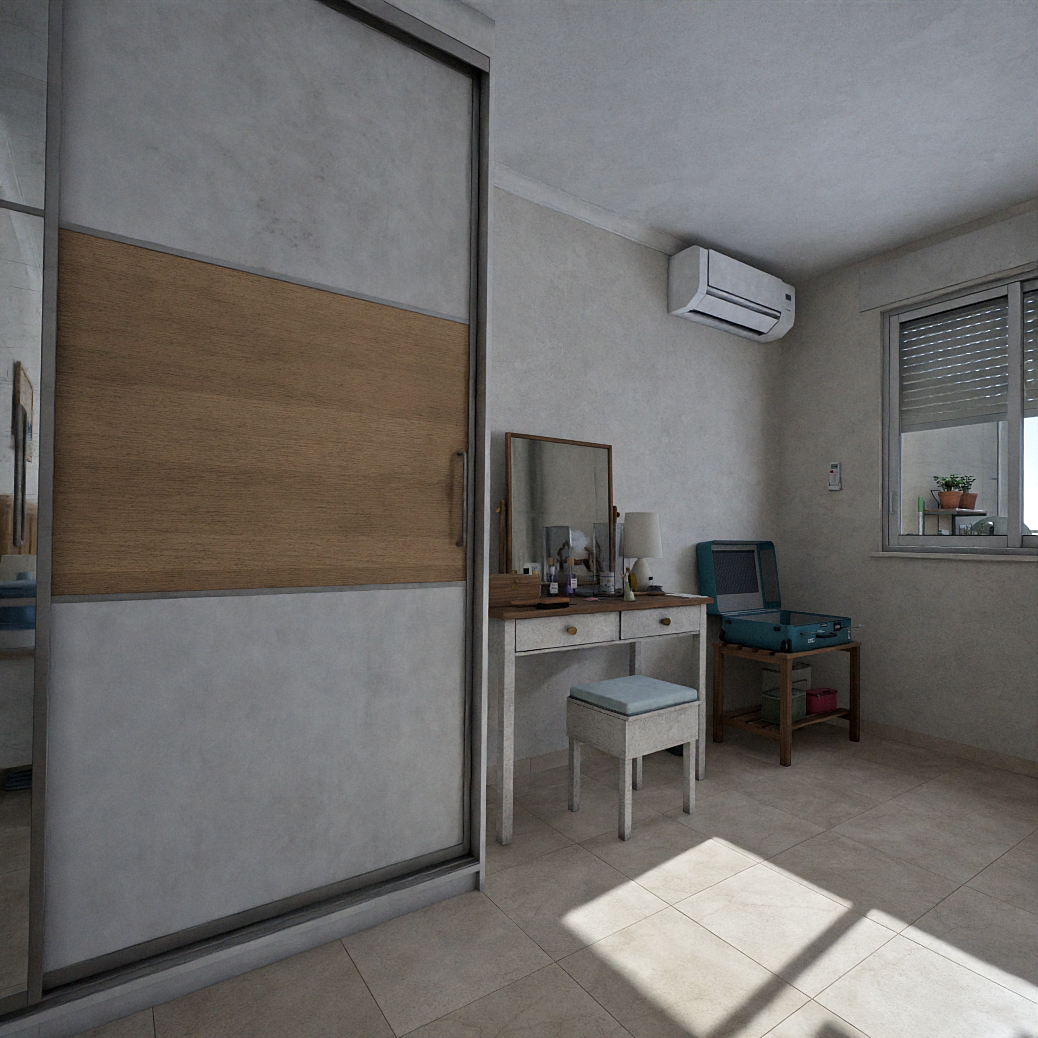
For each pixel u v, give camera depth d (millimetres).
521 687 2547
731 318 3144
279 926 1420
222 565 1394
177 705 1342
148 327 1314
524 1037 1215
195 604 1363
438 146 1709
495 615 1988
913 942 1517
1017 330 2692
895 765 2714
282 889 1466
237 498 1413
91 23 1259
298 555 1490
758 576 3413
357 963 1420
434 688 1696
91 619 1255
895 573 3060
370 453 1594
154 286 1321
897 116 2131
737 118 2150
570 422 2702
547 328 2632
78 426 1244
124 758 1287
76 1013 1209
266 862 1445
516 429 2538
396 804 1631
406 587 1647
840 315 3313
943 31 1774
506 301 2513
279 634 1464
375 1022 1248
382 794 1609
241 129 1421
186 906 1351
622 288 2884
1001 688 2692
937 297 2952
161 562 1326
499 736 1992
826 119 2150
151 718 1315
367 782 1586
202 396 1373
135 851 1297
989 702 2727
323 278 1527
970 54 1856
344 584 1554
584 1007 1295
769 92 2024
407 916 1597
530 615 2008
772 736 2744
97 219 1264
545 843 1986
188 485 1356
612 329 2847
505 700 1975
